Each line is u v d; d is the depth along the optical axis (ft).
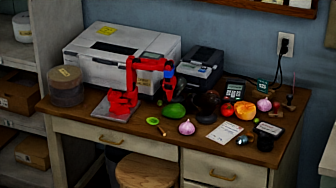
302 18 9.025
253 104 8.849
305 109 9.741
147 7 9.967
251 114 8.723
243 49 9.654
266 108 8.914
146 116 8.928
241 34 9.541
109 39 9.656
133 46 9.455
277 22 9.209
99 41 9.616
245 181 8.376
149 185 9.251
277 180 8.584
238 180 8.415
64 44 10.107
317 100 9.580
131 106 8.916
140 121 8.828
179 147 8.734
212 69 9.281
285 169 9.029
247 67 9.782
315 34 9.066
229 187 8.538
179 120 8.832
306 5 8.703
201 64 9.261
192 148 8.405
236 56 9.763
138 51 9.323
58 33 9.876
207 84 9.221
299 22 9.073
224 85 9.584
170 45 9.463
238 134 8.535
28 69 9.708
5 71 11.741
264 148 8.153
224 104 8.837
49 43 9.693
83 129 9.093
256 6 8.915
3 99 10.540
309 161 10.186
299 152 9.979
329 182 7.478
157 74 9.144
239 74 9.902
